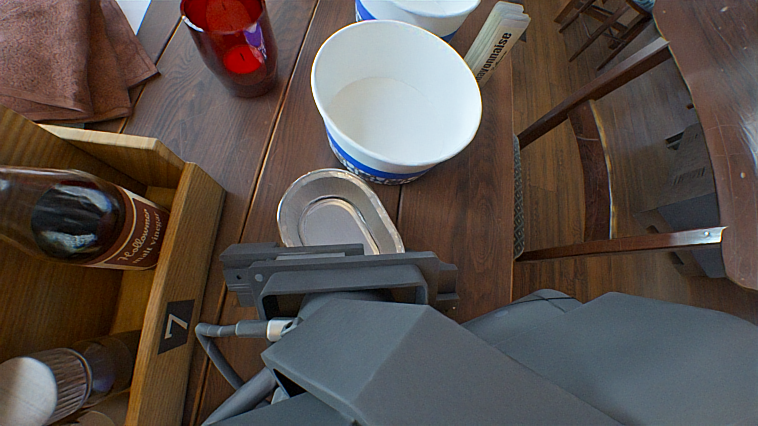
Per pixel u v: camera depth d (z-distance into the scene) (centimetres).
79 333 14.6
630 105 156.5
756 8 26.1
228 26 25.5
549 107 137.7
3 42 15.2
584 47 140.6
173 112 22.4
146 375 13.4
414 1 30.4
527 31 150.2
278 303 13.6
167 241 15.1
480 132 28.7
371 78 26.3
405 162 18.3
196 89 23.3
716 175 29.6
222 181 22.0
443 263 17.6
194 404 17.9
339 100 25.0
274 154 23.4
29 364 9.5
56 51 17.1
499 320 6.7
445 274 16.8
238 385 10.9
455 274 16.9
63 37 17.4
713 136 30.5
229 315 19.8
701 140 124.3
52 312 12.8
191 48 24.2
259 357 19.5
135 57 22.4
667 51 36.2
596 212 45.9
